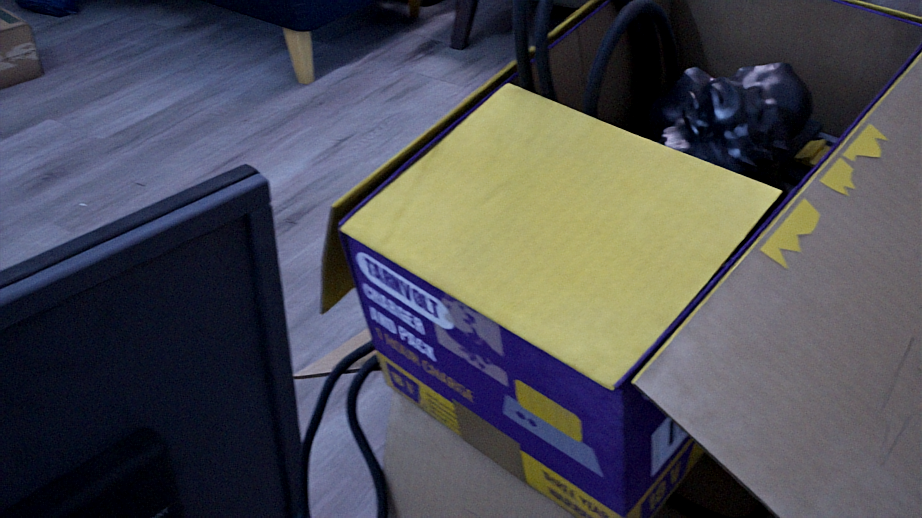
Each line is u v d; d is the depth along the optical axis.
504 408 0.461
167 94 2.331
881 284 0.413
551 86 0.505
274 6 2.286
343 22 2.735
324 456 1.366
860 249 0.420
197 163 2.054
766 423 0.371
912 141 0.456
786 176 0.567
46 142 2.121
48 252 0.756
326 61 2.508
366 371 0.597
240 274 0.897
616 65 0.611
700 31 0.626
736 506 0.737
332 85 2.387
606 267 0.420
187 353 0.889
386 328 0.507
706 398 0.371
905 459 0.378
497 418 0.476
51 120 2.209
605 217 0.441
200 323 0.885
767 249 0.409
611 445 0.407
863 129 0.454
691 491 0.748
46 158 2.062
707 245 0.418
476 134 0.498
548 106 0.503
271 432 1.037
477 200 0.464
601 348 0.389
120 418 0.859
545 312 0.407
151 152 2.091
